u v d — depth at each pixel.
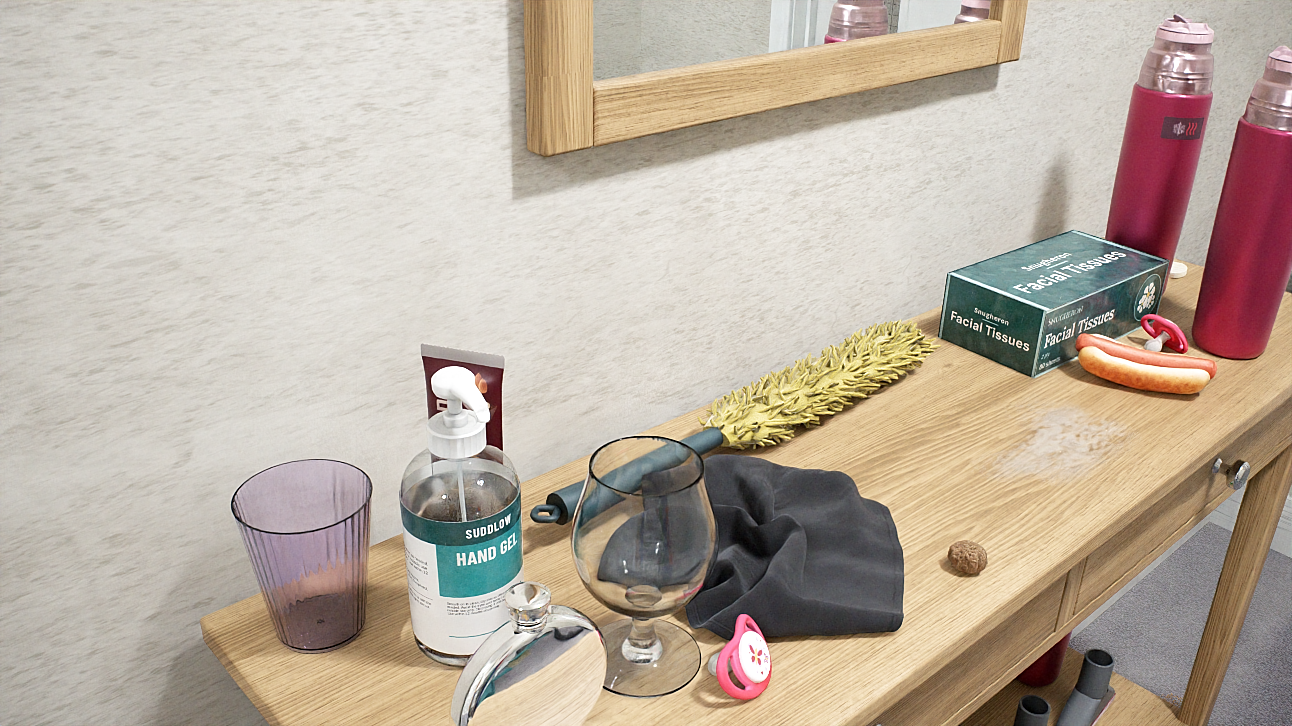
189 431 0.706
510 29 0.763
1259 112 1.033
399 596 0.760
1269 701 1.812
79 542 0.680
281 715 0.657
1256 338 1.110
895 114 1.093
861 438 0.968
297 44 0.666
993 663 0.867
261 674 0.687
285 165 0.688
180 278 0.667
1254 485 1.325
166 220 0.649
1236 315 1.102
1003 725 1.486
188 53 0.625
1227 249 1.088
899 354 1.048
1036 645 0.919
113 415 0.668
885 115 1.082
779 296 1.068
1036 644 0.918
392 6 0.699
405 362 0.801
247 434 0.735
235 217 0.678
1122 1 1.322
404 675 0.691
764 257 1.033
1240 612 1.387
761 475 0.877
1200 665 1.449
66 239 0.615
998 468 0.928
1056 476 0.918
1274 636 1.962
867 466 0.926
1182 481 0.950
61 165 0.599
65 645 0.697
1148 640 1.950
